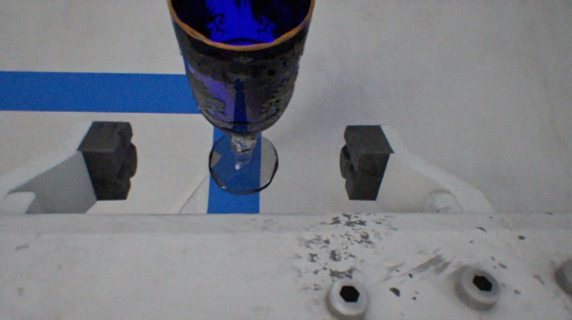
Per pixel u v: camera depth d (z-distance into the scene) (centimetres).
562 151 28.6
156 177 26.9
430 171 9.6
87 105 28.7
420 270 6.2
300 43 13.6
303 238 6.6
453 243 6.7
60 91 29.1
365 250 6.5
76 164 9.6
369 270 6.1
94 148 9.8
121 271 5.9
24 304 5.4
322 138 28.4
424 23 32.6
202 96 15.9
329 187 27.0
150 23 31.7
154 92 29.3
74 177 9.7
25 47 30.5
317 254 6.3
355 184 11.0
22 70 29.7
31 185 8.6
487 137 28.8
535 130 29.2
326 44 31.5
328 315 5.5
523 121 29.5
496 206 26.9
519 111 29.8
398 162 10.1
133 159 11.5
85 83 29.4
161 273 5.9
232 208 26.2
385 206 11.1
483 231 6.9
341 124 28.8
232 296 5.7
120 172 10.6
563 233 7.0
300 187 26.9
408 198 10.2
